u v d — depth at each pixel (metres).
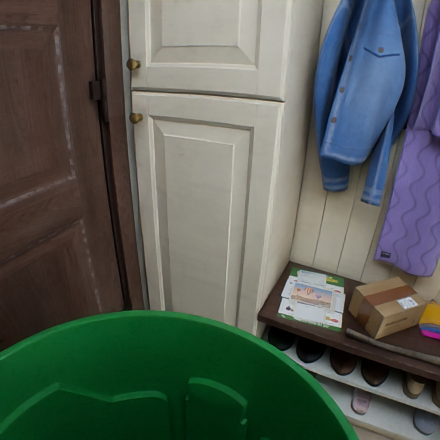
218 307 1.107
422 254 0.947
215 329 0.559
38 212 0.769
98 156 0.907
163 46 0.787
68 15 0.675
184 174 0.935
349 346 0.904
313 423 0.456
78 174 0.857
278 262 1.107
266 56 0.682
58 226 0.839
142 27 0.788
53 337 0.523
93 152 0.885
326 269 1.231
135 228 1.149
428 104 0.783
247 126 0.780
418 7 0.731
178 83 0.815
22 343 0.490
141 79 0.861
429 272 0.973
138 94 0.888
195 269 1.080
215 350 0.584
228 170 0.860
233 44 0.704
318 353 1.087
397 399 0.947
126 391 0.664
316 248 1.215
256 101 0.745
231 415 0.627
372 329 0.923
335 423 0.403
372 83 0.761
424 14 0.731
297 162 0.991
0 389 0.467
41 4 0.607
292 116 0.812
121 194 1.010
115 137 0.919
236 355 0.564
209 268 1.047
